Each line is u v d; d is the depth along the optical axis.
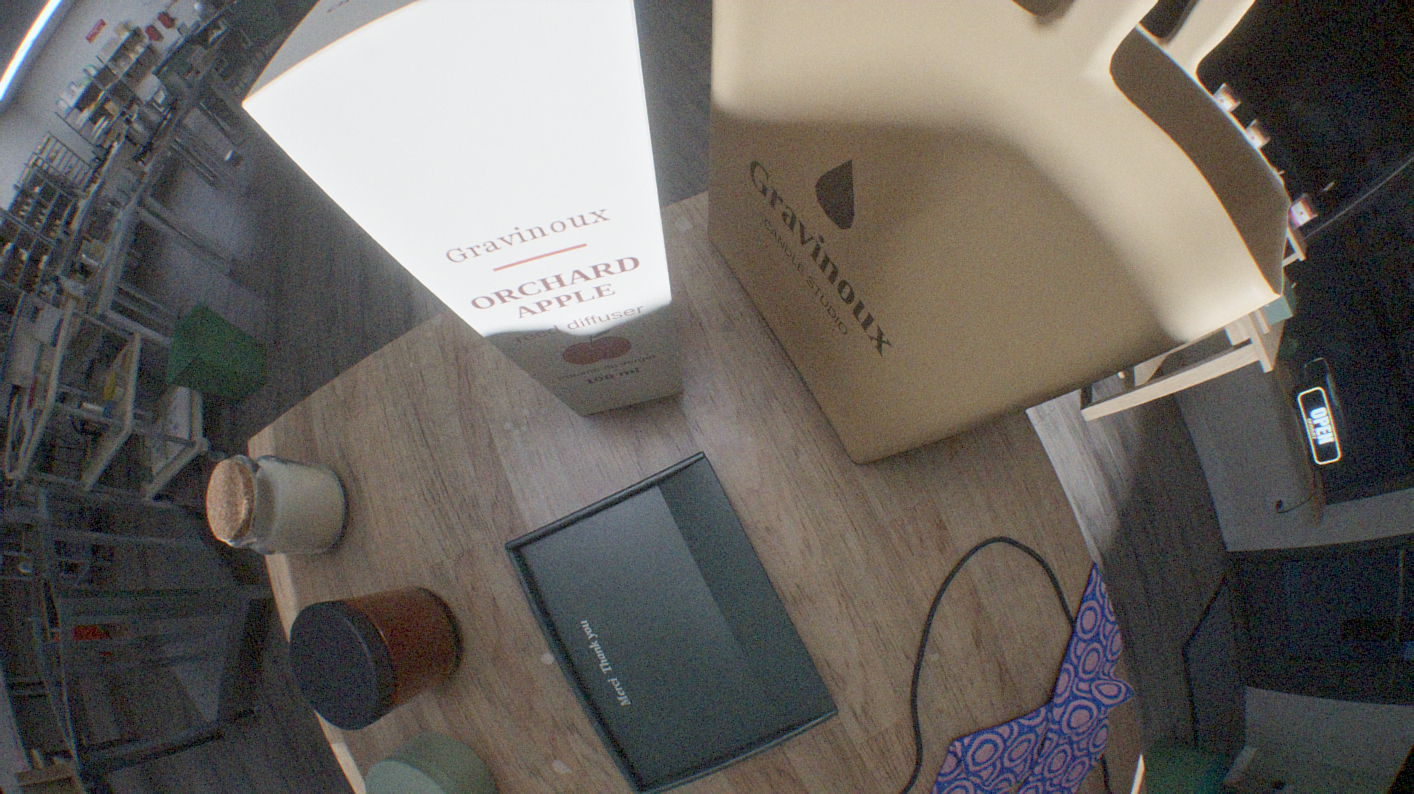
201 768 0.695
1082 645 0.208
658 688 0.219
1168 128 0.075
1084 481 1.120
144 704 0.727
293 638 0.146
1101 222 0.061
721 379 0.278
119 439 0.650
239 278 1.445
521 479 0.261
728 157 0.211
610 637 0.229
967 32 0.063
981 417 0.129
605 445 0.267
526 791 0.199
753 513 0.254
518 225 0.095
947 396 0.142
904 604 0.234
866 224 0.140
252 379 1.192
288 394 1.253
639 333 0.174
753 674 0.221
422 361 0.286
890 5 0.075
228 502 0.161
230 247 1.522
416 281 1.368
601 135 0.076
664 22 1.832
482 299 0.121
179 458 1.003
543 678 0.224
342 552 0.244
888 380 0.179
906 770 0.199
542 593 0.236
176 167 2.000
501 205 0.087
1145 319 0.059
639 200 0.099
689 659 0.225
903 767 0.200
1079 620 0.215
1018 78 0.060
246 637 0.966
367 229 0.078
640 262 0.125
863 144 0.118
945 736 0.205
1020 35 0.053
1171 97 0.068
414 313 1.329
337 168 0.059
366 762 0.195
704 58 1.706
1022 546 0.237
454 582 0.241
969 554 0.238
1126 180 0.051
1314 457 0.497
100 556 0.958
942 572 0.239
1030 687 0.209
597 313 0.149
